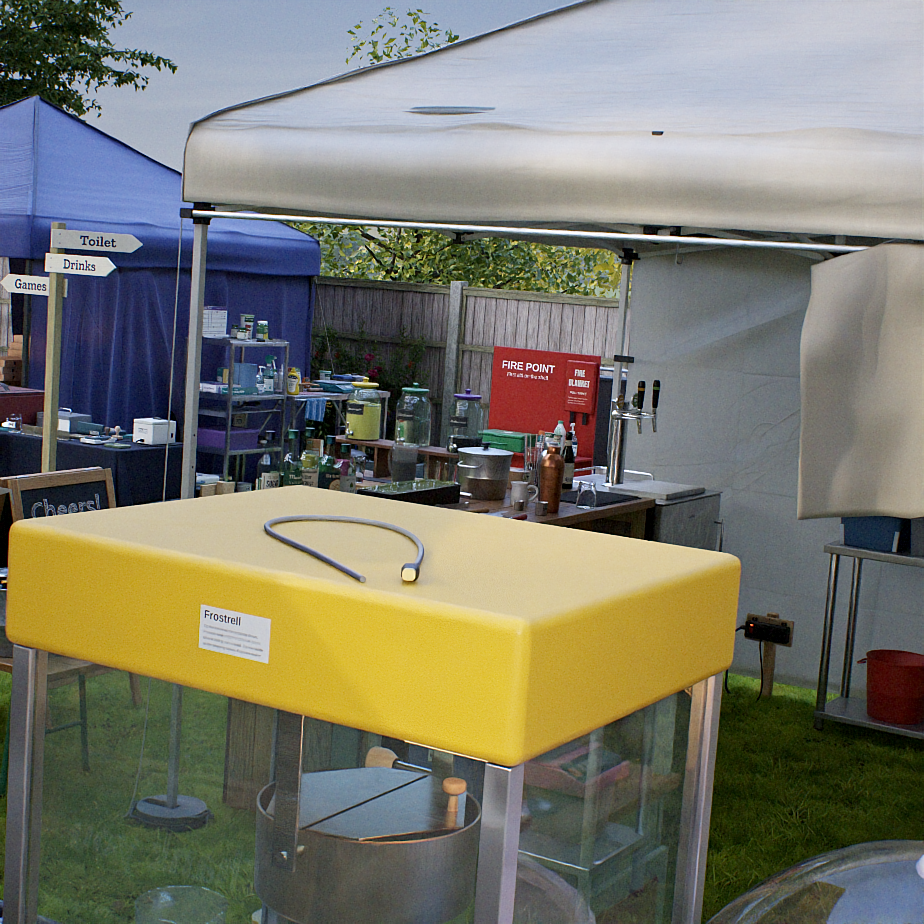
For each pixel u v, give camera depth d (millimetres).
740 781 5951
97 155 11593
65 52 18119
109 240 8019
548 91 4561
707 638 1423
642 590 1295
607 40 4862
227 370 11166
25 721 1402
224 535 1383
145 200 11254
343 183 4513
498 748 1145
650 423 7499
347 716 1212
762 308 7190
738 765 6141
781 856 5109
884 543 6512
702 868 1504
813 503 3870
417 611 1174
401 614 1180
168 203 11457
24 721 1403
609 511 6123
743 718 6809
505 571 1308
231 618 1264
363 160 4463
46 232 9890
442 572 1285
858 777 6034
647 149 4058
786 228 3879
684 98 4289
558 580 1286
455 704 1161
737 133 3995
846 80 4201
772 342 7181
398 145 4440
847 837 5333
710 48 4637
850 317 3789
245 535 1391
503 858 1158
